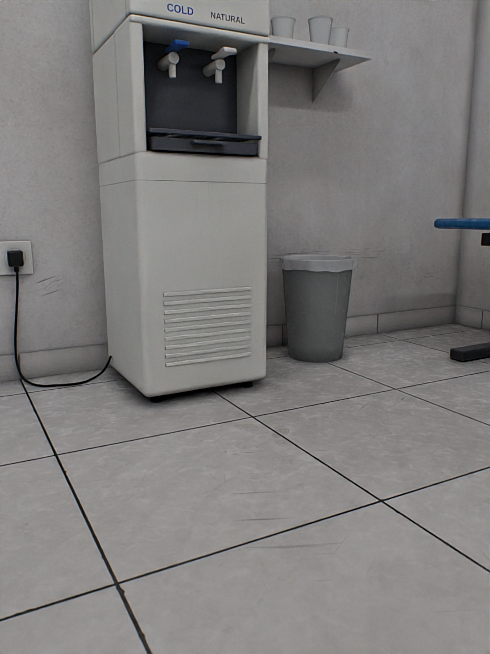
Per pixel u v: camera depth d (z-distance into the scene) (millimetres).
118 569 683
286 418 1187
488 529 768
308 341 1620
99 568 685
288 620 597
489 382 1439
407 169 1977
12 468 955
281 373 1523
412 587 649
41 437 1088
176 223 1208
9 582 659
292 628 585
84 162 1456
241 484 897
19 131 1372
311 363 1625
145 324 1217
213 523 784
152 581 660
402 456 1000
